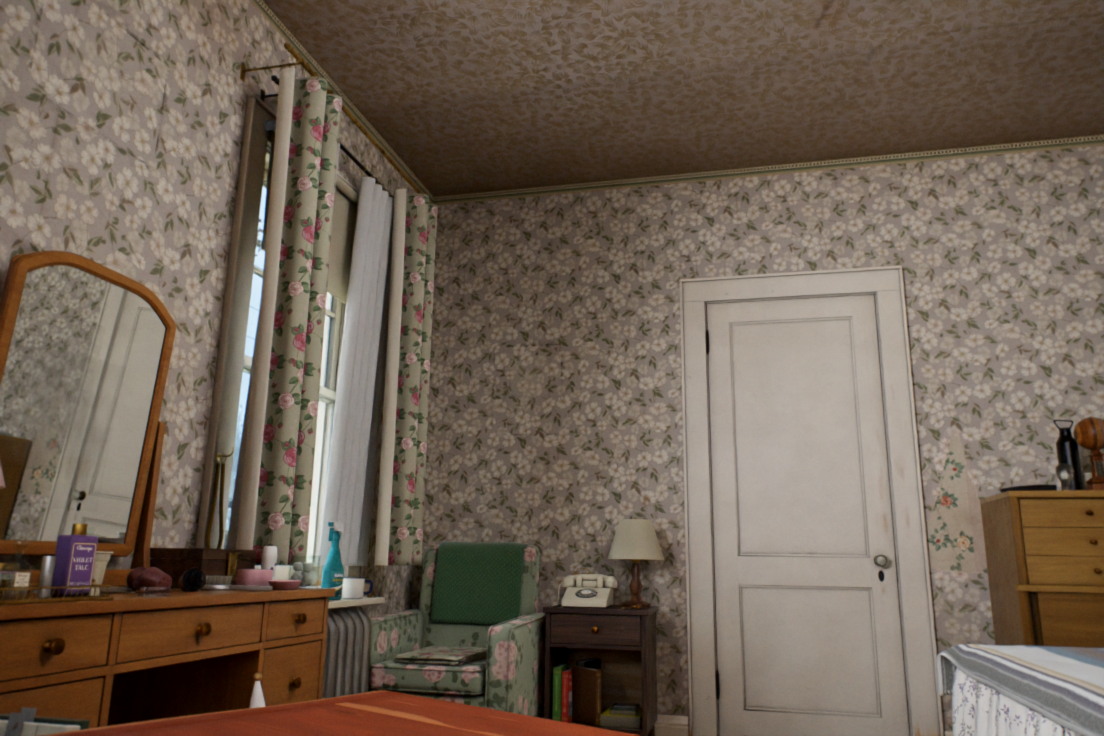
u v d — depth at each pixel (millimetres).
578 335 4072
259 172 2813
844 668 3458
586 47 3149
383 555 3172
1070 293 3585
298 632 2103
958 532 3467
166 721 1060
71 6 2067
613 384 3971
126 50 2247
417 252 3529
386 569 3698
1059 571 2972
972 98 3447
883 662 3420
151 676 1987
